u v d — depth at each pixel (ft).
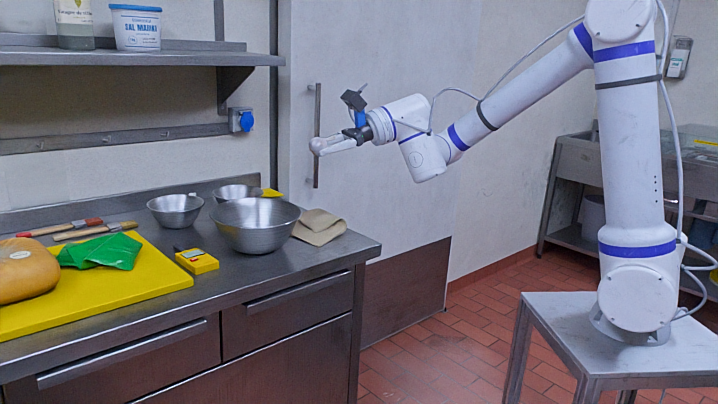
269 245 4.258
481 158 9.379
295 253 4.443
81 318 3.280
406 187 7.653
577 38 3.972
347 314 4.864
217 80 5.454
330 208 6.706
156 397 3.673
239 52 5.331
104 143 4.854
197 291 3.713
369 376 7.481
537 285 10.628
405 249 8.064
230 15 5.369
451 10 7.238
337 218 4.960
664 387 4.081
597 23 3.410
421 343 8.366
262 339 4.214
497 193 10.119
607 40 3.409
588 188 12.500
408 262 8.208
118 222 4.881
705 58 10.272
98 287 3.552
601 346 4.295
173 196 5.044
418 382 7.416
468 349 8.282
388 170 7.273
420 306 8.802
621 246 3.677
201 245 4.487
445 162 4.730
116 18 4.234
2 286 3.160
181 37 5.088
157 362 3.599
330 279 4.406
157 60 4.232
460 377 7.583
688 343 4.419
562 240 11.524
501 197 10.270
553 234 11.856
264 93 5.907
